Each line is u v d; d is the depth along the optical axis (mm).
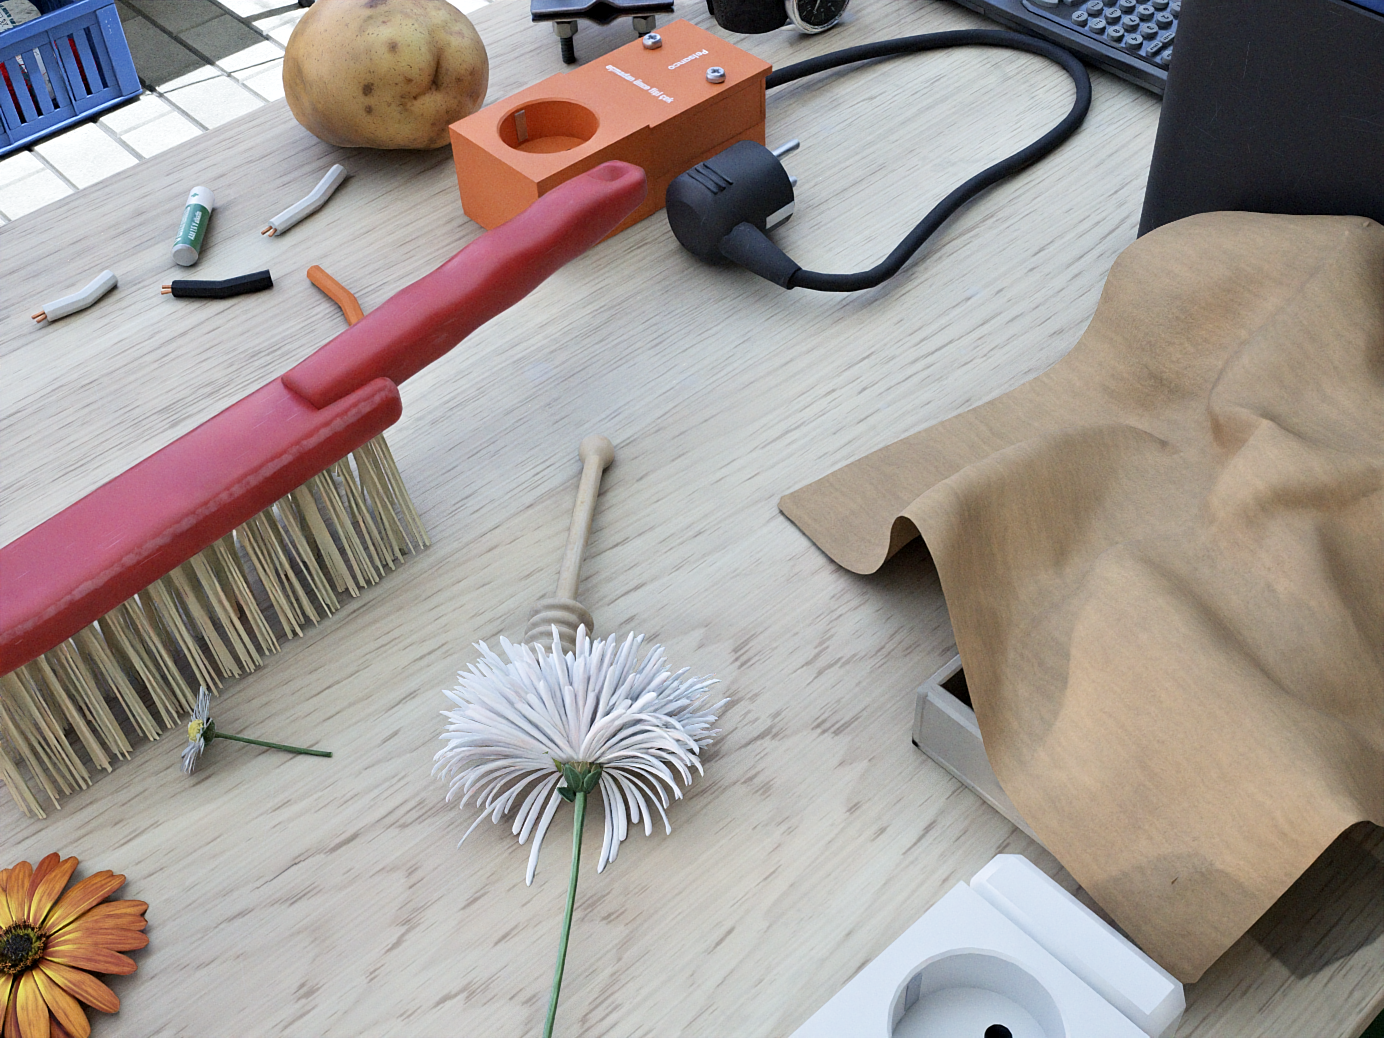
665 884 427
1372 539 432
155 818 448
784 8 729
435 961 413
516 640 489
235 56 2336
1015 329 584
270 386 483
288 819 446
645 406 562
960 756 439
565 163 596
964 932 367
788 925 417
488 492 535
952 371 569
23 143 2168
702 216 594
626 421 557
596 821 442
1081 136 672
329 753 460
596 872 431
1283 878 376
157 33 2396
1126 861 396
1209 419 500
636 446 548
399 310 492
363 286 617
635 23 715
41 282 628
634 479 536
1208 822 386
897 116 688
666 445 547
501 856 435
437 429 558
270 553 507
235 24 2405
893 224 632
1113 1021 351
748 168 600
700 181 593
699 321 594
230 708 474
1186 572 440
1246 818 380
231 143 693
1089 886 400
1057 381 557
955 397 559
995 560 456
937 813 440
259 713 473
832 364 574
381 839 440
